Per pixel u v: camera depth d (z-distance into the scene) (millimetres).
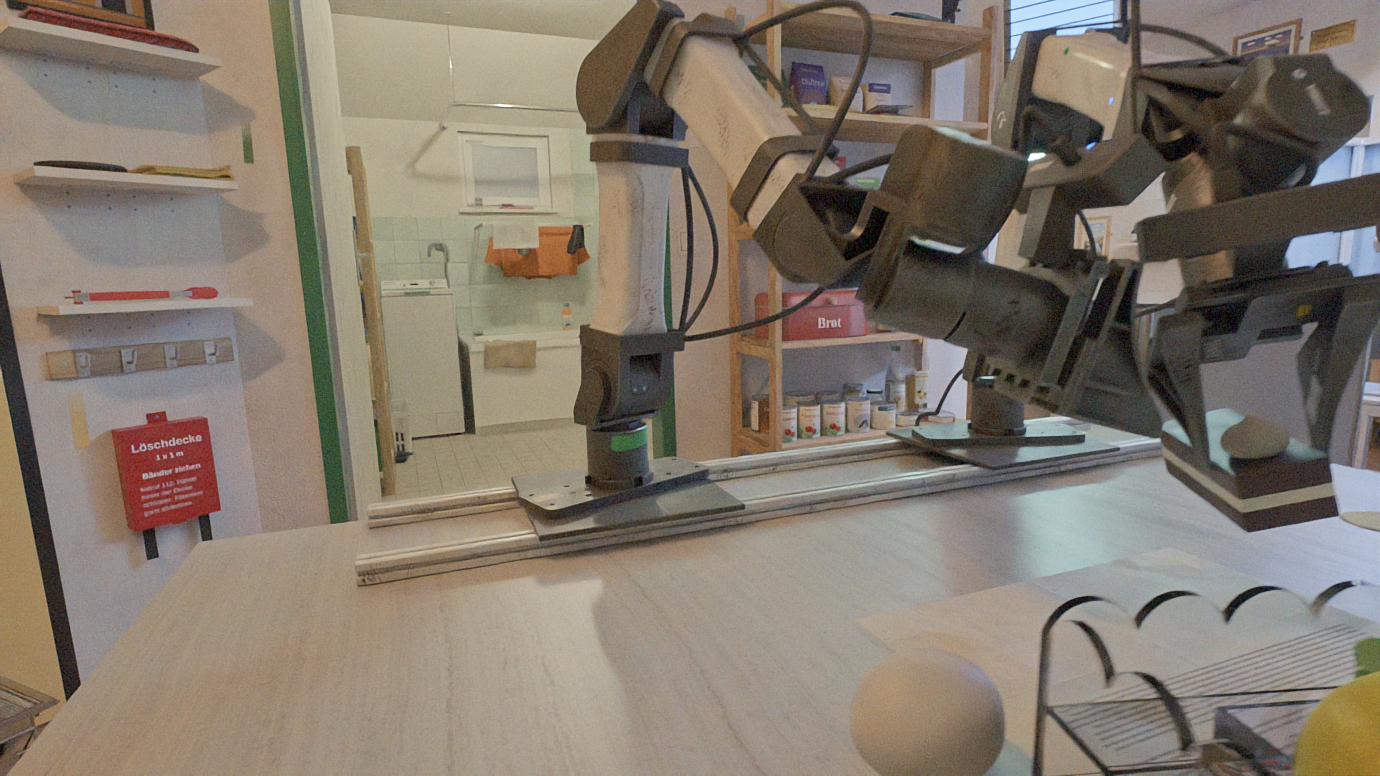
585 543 641
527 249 4530
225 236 1787
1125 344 441
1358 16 3651
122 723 405
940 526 678
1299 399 1352
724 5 2196
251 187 1792
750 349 2240
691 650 468
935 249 437
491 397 4292
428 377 4202
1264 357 1337
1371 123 3641
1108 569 573
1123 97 540
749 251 2355
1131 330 429
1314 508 443
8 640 1504
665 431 2327
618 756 367
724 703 410
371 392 3148
